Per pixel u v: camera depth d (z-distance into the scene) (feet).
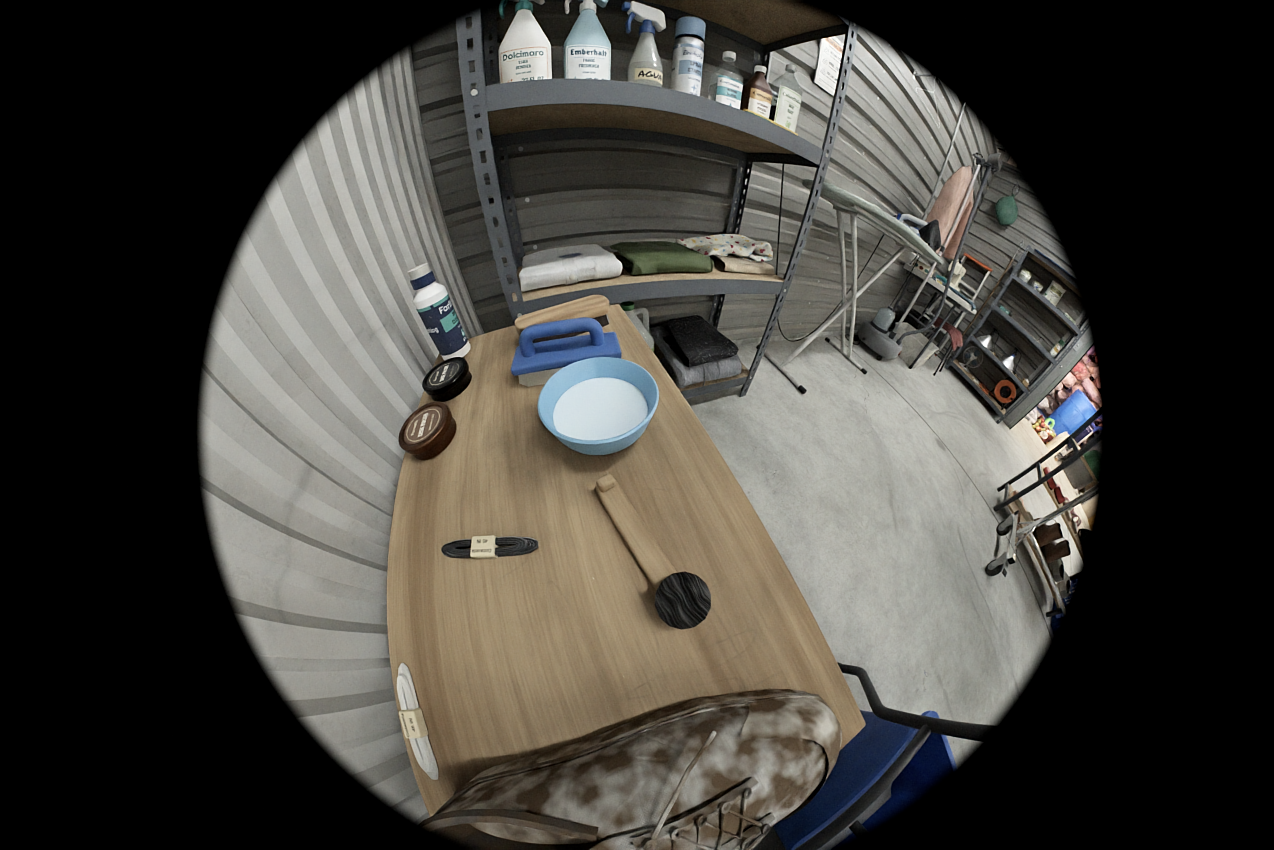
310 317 0.351
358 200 0.436
